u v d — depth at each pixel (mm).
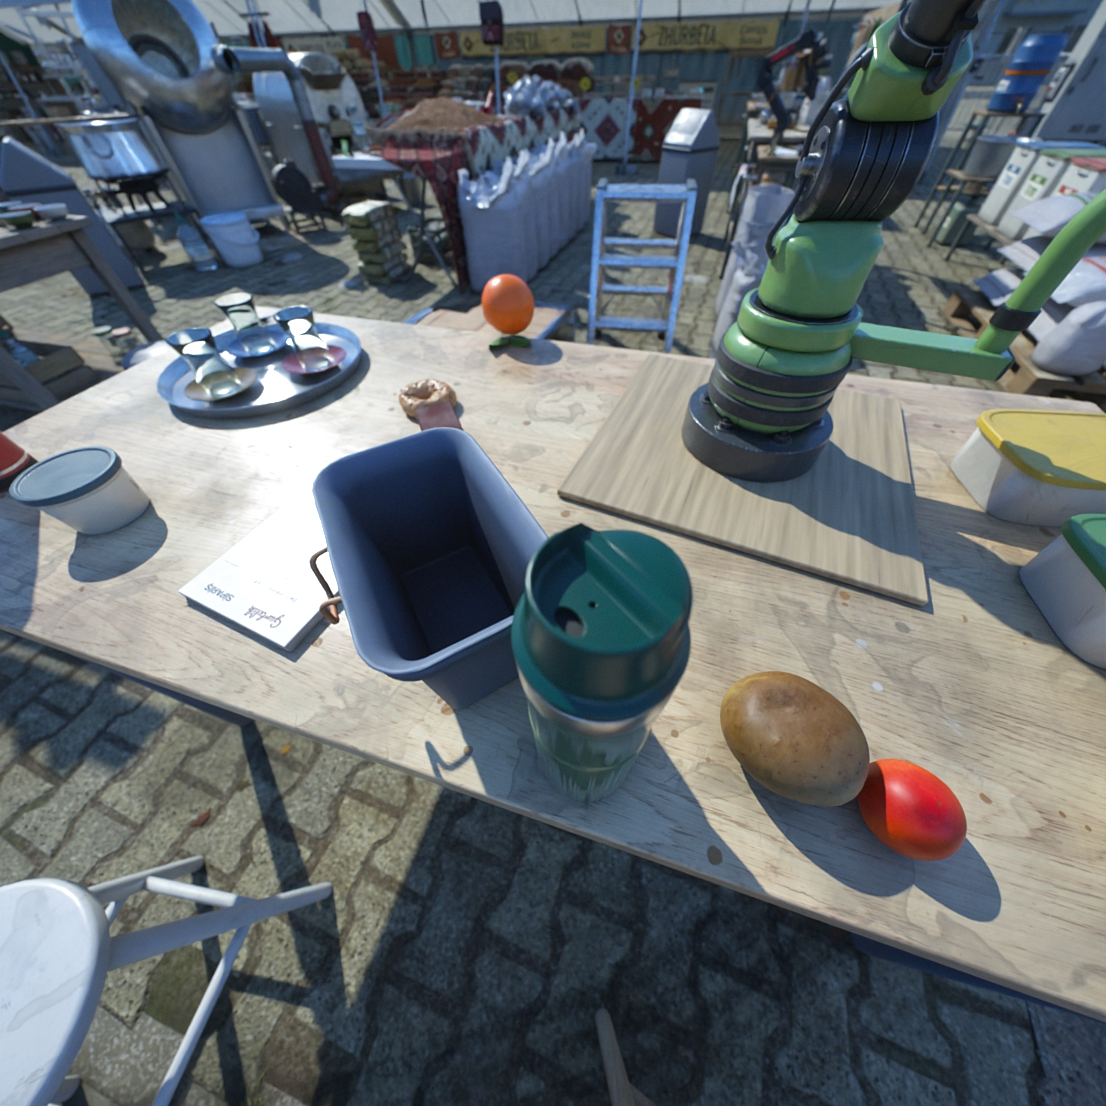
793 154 2308
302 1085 697
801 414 447
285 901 749
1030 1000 491
